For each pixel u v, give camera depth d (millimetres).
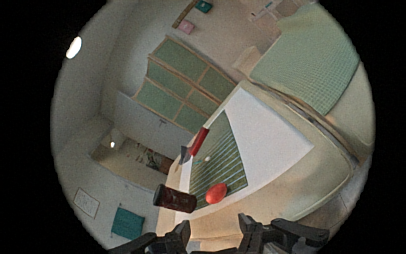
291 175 166
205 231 245
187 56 1339
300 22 225
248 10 1071
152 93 1579
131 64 1429
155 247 51
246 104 428
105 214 819
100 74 1279
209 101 1615
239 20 1179
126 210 1071
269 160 223
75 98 877
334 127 146
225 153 375
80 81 850
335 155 110
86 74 919
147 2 861
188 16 1125
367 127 60
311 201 111
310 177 133
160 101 1641
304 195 125
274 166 205
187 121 1836
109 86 1567
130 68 1464
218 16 1147
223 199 270
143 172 2839
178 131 2017
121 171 2372
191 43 1368
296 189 143
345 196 250
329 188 95
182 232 75
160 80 1503
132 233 859
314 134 162
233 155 333
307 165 148
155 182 2876
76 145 1037
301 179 145
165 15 1070
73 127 1015
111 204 1006
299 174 153
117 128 1980
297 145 182
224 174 320
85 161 1064
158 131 2019
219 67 1592
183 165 700
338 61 119
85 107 1239
